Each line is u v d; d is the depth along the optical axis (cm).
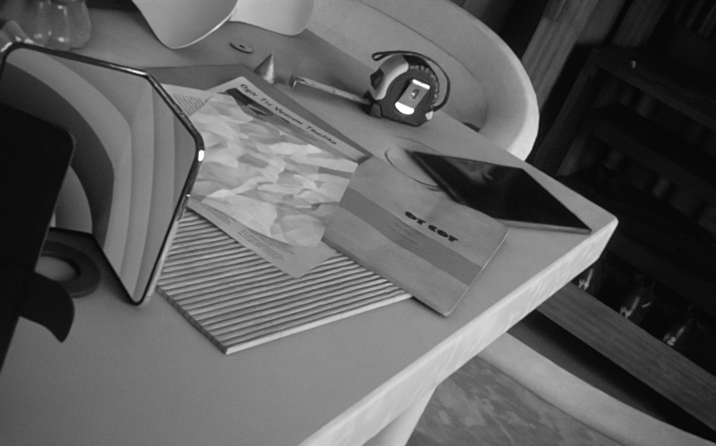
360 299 78.5
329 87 114.1
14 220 48.3
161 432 57.9
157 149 65.4
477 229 98.0
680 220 301.7
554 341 256.8
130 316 65.8
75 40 97.3
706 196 272.7
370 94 115.4
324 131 104.4
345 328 74.9
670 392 238.1
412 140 113.8
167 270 71.2
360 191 94.4
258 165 89.9
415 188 100.7
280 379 66.5
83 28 97.8
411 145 112.4
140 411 58.6
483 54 148.6
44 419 55.2
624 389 250.2
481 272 92.1
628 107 313.8
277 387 65.6
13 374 57.2
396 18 154.1
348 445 69.6
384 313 79.0
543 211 109.6
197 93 99.0
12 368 57.5
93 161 68.8
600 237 113.4
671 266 275.9
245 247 78.2
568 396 97.0
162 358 63.5
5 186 47.7
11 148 47.0
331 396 67.1
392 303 80.8
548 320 265.4
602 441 225.7
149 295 65.6
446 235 94.6
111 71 66.1
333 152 100.7
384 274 82.6
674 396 237.8
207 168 85.6
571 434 223.0
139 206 66.8
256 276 75.2
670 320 249.5
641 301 248.9
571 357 253.2
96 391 58.6
